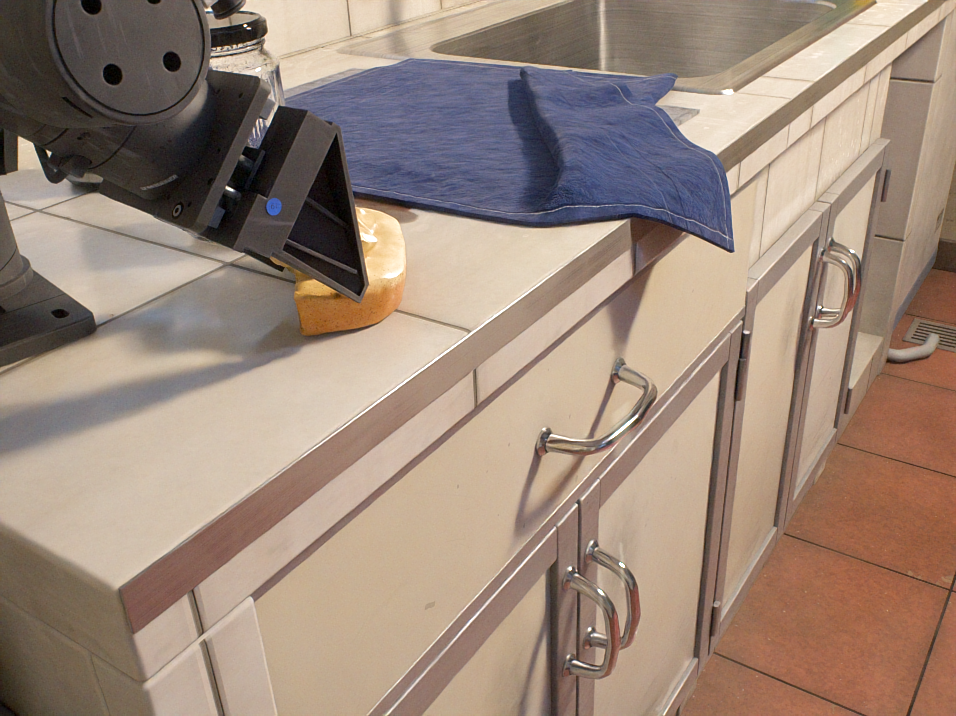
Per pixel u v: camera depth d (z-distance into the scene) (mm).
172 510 385
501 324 530
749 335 986
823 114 988
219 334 518
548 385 634
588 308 624
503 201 666
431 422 497
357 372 476
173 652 378
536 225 635
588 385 689
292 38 1153
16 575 393
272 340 509
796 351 1240
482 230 633
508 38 1282
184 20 336
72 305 533
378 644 534
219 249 623
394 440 472
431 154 757
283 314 536
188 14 336
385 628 536
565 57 1414
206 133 424
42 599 388
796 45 1062
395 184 707
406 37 1199
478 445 574
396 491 511
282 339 510
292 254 462
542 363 619
